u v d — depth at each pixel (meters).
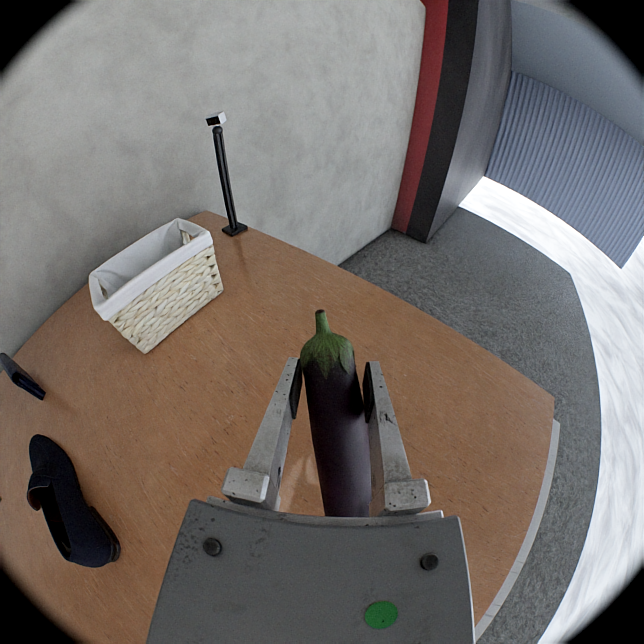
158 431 0.259
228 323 0.395
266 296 0.442
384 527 0.052
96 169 0.357
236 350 0.360
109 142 0.339
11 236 0.201
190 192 0.681
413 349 0.371
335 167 1.222
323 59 0.625
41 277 0.344
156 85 0.322
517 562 0.119
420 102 1.341
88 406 0.257
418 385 0.327
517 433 0.259
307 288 0.459
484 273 2.077
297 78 0.639
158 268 0.286
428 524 0.051
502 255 2.417
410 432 0.280
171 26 0.183
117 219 0.509
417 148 1.703
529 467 0.217
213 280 0.404
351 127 1.087
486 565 0.132
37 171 0.194
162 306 0.329
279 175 0.961
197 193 0.707
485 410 0.293
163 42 0.217
